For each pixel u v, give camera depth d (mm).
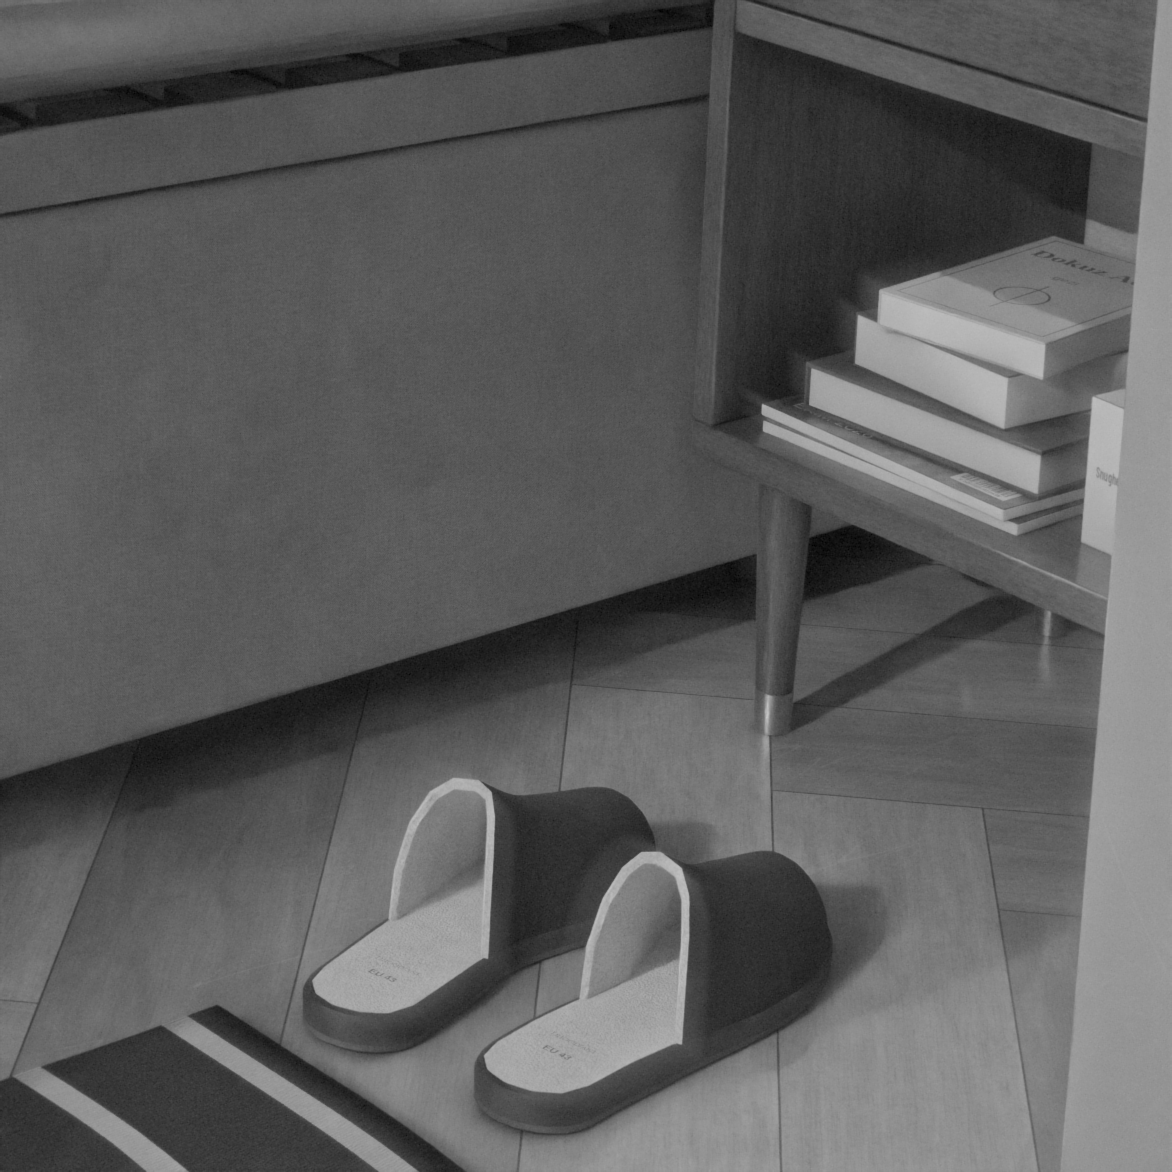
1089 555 1981
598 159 2141
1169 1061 706
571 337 2157
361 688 2214
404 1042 1783
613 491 2213
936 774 2153
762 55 2106
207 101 1939
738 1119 1746
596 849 1910
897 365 2105
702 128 2201
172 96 1947
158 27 1912
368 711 2181
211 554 1989
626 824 1945
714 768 2138
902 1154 1726
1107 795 709
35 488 1891
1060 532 2013
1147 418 688
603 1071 1740
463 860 1943
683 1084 1775
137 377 1925
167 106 1952
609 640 2317
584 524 2200
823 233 2179
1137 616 696
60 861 1958
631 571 2240
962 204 2269
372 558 2078
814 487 2082
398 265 2043
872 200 2205
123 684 1963
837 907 1974
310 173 1985
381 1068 1768
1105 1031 718
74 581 1923
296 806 2046
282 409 2004
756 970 1816
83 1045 1768
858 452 2087
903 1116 1760
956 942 1944
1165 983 704
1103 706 706
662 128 2175
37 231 1857
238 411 1981
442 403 2092
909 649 2339
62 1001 1809
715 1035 1793
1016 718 2244
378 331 2043
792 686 2189
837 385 2124
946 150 2247
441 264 2067
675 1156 1709
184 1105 1699
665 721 2199
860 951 1925
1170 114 673
